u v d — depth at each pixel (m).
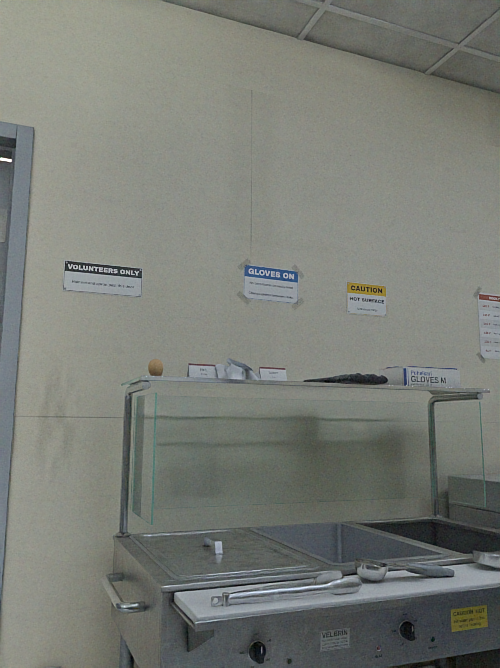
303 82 2.296
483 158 2.592
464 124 2.580
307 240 2.197
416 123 2.479
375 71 2.438
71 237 1.875
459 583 1.253
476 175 2.562
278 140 2.214
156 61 2.075
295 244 2.175
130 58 2.040
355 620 1.314
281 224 2.165
